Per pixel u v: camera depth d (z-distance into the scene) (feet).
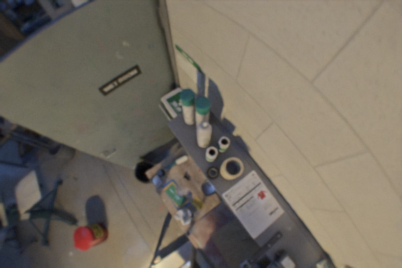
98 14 1.582
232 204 2.355
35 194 3.917
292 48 0.926
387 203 0.788
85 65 2.020
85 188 6.817
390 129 0.614
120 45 2.180
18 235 5.549
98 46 1.940
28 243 5.142
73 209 6.404
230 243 3.235
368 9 0.431
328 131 1.050
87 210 6.444
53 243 5.682
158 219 6.492
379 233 0.935
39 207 5.956
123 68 2.579
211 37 1.607
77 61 1.878
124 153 5.038
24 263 5.043
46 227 5.644
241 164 2.348
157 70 3.197
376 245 1.005
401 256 0.756
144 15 2.021
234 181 2.485
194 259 3.538
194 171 4.401
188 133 2.763
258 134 2.044
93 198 6.670
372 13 0.427
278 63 1.112
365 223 1.060
